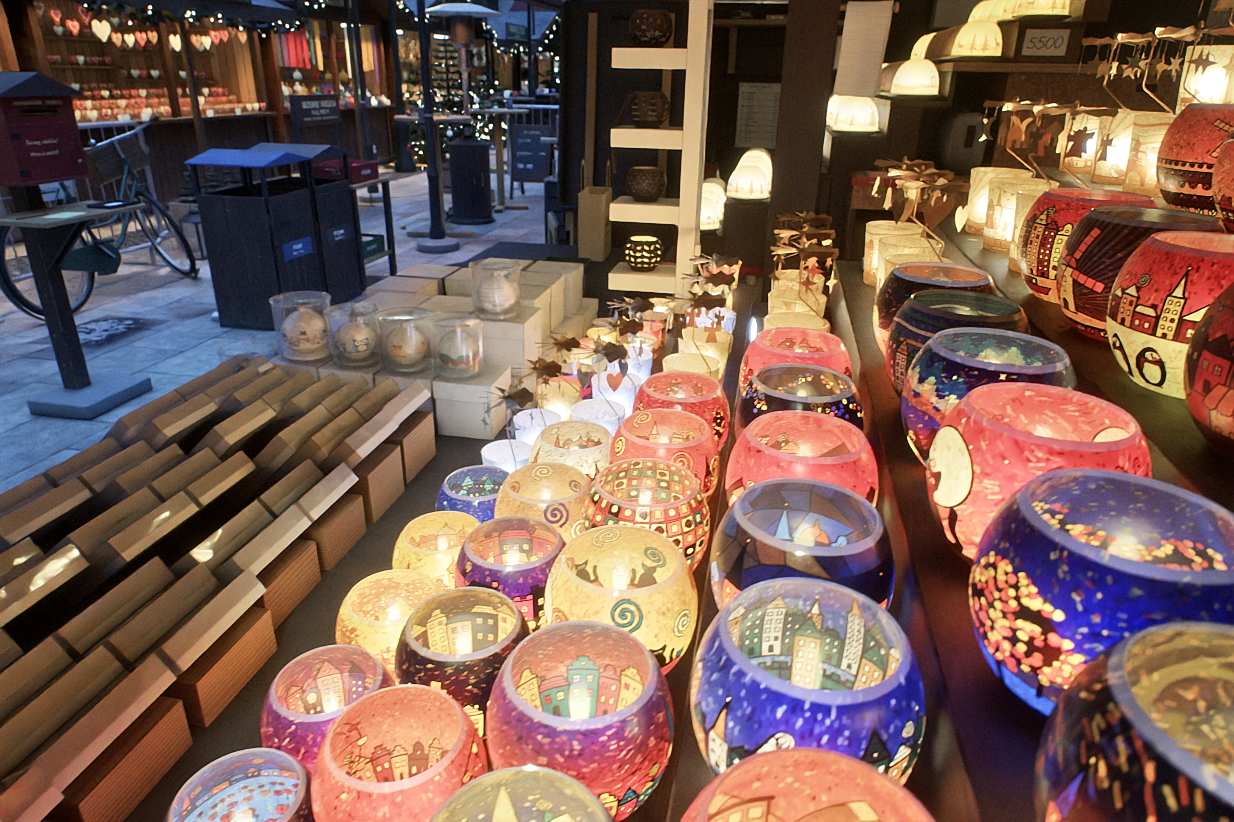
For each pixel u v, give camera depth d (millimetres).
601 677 516
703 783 399
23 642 859
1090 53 1649
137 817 662
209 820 587
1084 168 1017
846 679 426
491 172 12619
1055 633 306
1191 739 286
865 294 1020
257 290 4737
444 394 1336
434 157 6822
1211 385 398
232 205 4554
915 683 350
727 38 3758
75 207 3483
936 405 515
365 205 9352
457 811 390
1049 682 314
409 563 823
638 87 3510
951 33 1838
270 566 902
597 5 3446
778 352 747
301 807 538
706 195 2071
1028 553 318
